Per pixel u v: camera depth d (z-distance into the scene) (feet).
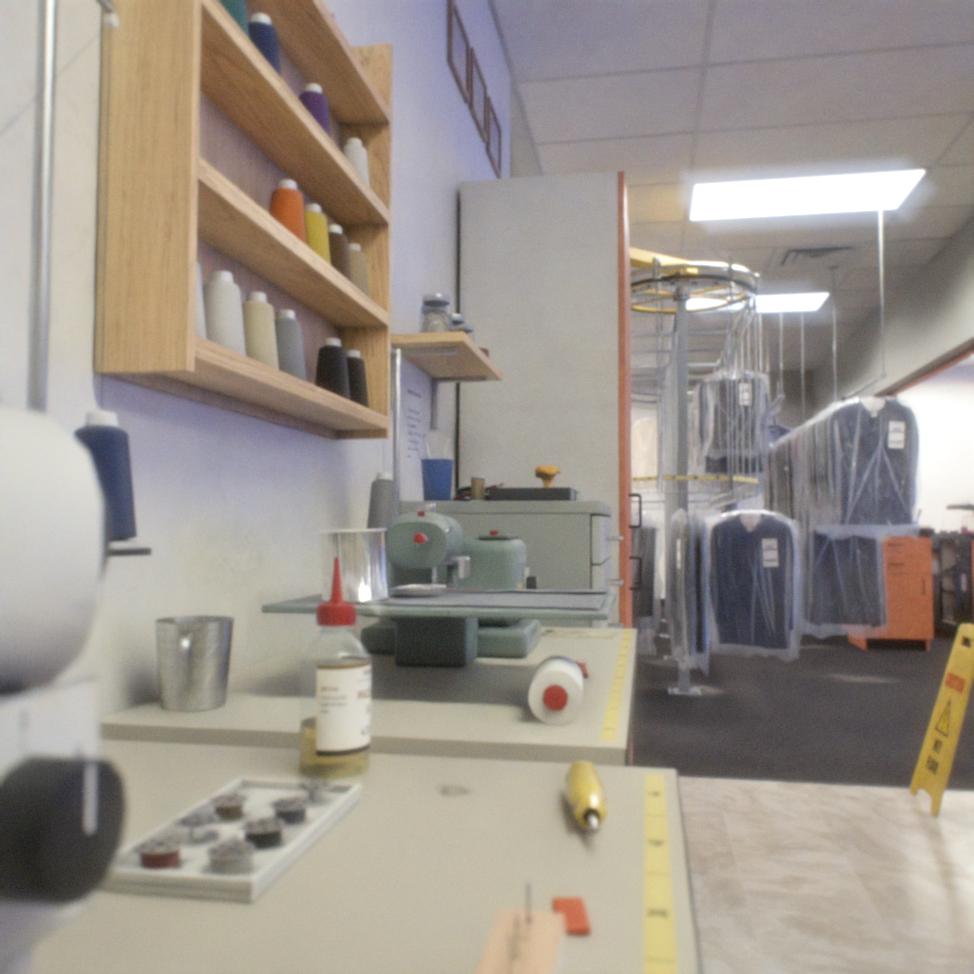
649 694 16.440
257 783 2.027
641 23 10.668
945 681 10.267
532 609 3.008
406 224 6.697
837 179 15.399
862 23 10.656
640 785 2.125
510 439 8.214
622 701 3.146
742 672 18.971
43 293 2.168
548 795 2.043
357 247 4.876
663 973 1.229
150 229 2.865
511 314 8.268
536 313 8.225
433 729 2.702
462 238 8.387
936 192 16.015
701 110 12.874
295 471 4.558
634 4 10.281
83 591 0.906
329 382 4.478
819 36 10.941
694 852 8.466
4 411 0.869
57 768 0.761
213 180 2.997
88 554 0.912
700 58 11.460
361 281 4.832
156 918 1.397
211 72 3.375
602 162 14.752
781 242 18.852
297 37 4.200
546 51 11.305
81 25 2.842
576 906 1.408
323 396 4.008
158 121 2.878
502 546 4.278
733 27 10.751
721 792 10.384
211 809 1.872
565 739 2.581
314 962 1.258
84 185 2.853
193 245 2.862
